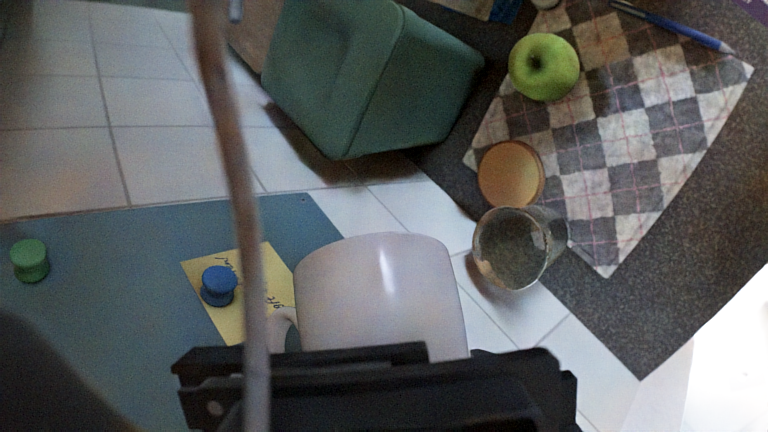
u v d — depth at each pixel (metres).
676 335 0.361
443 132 0.516
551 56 0.358
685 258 0.351
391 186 0.495
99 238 0.233
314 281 0.174
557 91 0.373
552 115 0.430
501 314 0.383
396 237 0.177
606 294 0.413
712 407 1.006
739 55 0.290
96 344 0.180
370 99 0.371
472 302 0.379
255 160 0.408
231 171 0.063
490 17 0.456
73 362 0.166
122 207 0.272
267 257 0.298
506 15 0.442
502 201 0.472
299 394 0.101
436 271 0.179
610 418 0.322
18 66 0.336
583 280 0.431
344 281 0.166
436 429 0.084
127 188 0.290
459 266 0.419
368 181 0.480
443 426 0.084
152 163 0.328
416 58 0.376
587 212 0.417
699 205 0.337
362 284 0.164
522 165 0.449
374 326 0.156
